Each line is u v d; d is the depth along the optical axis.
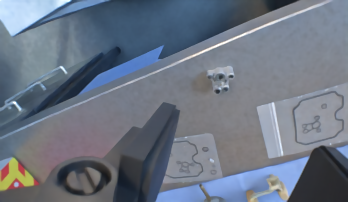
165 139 0.053
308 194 0.066
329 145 0.274
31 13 0.386
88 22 1.141
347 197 0.051
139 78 0.259
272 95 0.248
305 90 0.240
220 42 0.227
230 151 0.299
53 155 0.351
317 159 0.067
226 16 1.043
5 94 1.473
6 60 1.326
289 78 0.235
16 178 0.358
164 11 1.066
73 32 1.179
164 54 1.178
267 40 0.218
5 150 0.366
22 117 0.594
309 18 0.201
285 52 0.221
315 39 0.210
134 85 0.264
